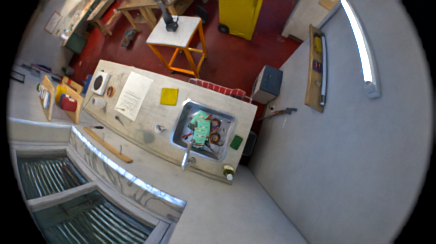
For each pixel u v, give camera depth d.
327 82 0.589
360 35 0.258
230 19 1.679
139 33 2.047
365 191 0.186
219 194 0.653
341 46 0.464
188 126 1.046
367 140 0.256
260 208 0.591
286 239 0.324
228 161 0.919
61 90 0.513
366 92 0.269
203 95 0.972
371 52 0.233
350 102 0.387
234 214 0.483
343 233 0.169
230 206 0.550
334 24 0.511
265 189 0.922
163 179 0.590
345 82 0.434
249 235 0.346
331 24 0.546
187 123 1.103
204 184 0.726
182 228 0.305
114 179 0.454
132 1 1.261
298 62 1.073
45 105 0.271
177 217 0.441
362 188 0.204
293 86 1.080
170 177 0.646
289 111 0.994
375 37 0.198
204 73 1.932
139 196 0.449
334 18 0.499
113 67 1.008
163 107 0.961
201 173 0.861
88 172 0.405
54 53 1.176
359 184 0.225
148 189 0.454
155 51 1.267
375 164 0.188
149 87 0.980
